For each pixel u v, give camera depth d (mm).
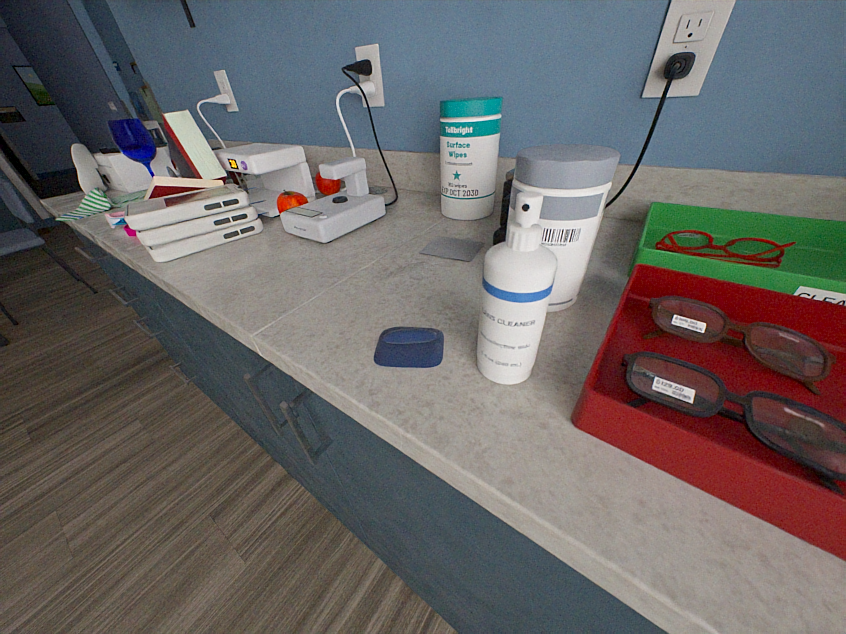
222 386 884
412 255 492
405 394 271
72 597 892
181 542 988
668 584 161
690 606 154
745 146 441
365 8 646
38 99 6255
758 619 149
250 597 869
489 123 507
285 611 841
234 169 650
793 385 250
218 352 639
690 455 186
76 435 1336
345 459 481
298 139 971
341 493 661
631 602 175
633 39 450
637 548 174
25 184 3546
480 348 268
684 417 233
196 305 432
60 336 1931
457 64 600
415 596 850
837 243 409
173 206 521
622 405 198
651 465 210
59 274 2667
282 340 341
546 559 256
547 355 299
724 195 466
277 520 1023
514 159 614
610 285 390
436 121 683
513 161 616
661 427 189
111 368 1666
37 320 2096
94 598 888
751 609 152
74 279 2571
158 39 1127
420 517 407
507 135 614
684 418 233
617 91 488
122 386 1554
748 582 160
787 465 201
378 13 636
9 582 930
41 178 6598
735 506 186
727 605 154
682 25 412
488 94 596
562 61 508
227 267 497
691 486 198
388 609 832
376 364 303
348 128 835
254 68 922
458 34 573
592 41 475
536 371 283
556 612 304
